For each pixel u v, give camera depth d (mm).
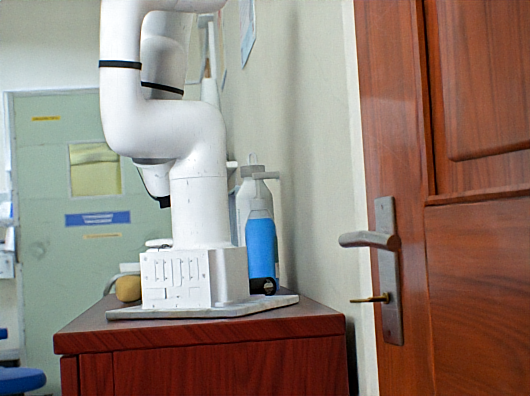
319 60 1299
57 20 6180
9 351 5841
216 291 1198
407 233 952
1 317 6052
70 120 4797
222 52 3653
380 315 1022
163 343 1095
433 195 901
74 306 4753
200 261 1190
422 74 916
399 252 971
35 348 4724
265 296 1332
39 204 4761
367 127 1032
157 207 4818
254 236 1613
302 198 1559
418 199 926
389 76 975
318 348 1116
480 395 830
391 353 1000
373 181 1024
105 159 5793
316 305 1263
